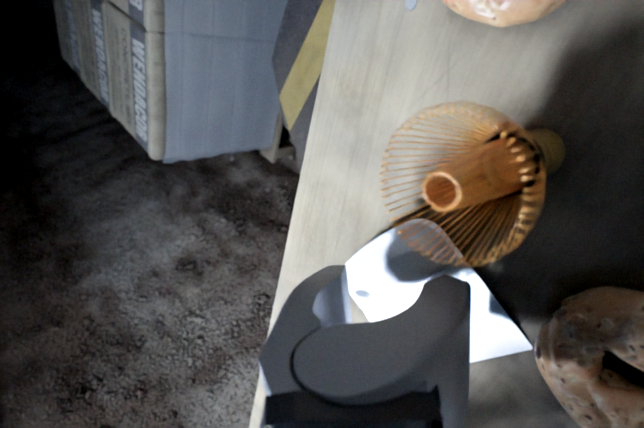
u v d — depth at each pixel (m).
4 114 2.413
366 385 0.137
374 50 0.271
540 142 0.178
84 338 1.257
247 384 1.146
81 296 1.372
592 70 0.184
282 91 1.109
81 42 1.445
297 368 0.149
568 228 0.209
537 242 0.223
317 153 0.342
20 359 1.187
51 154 2.040
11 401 1.072
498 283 0.247
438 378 0.160
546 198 0.213
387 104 0.275
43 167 1.965
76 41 1.490
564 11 0.186
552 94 0.199
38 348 1.218
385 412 0.134
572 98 0.193
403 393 0.142
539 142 0.177
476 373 0.277
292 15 1.004
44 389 1.109
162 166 1.879
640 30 0.168
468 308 0.181
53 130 2.241
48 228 1.625
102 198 1.777
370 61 0.276
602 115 0.186
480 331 0.261
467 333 0.183
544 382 0.241
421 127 0.259
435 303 0.181
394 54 0.261
